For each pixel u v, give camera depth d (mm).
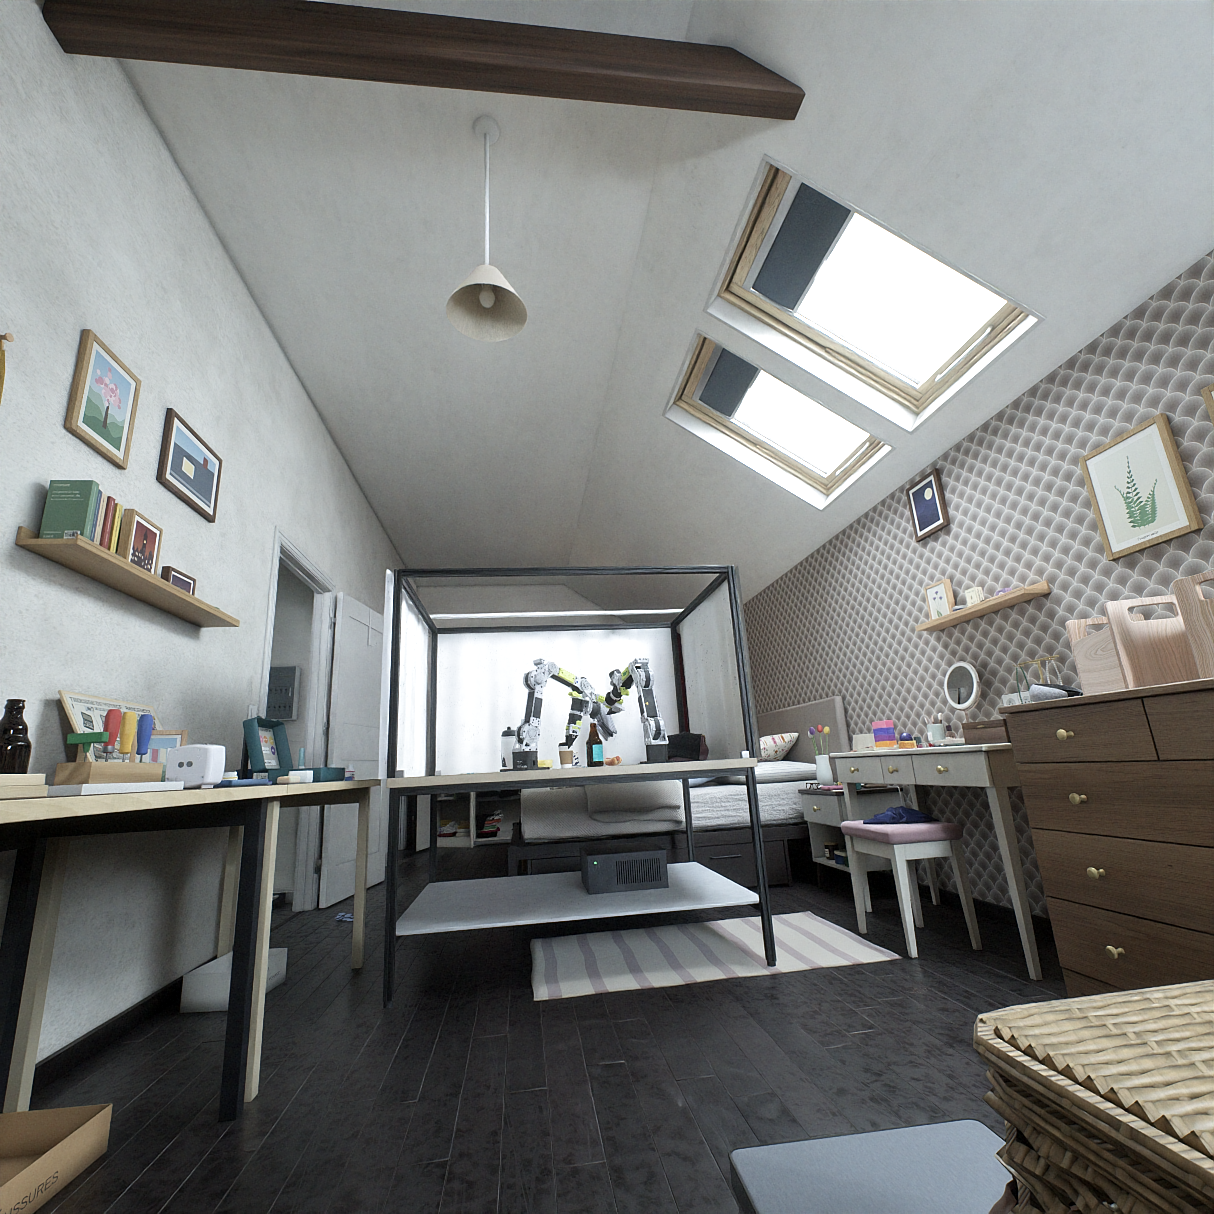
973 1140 865
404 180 2484
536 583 7960
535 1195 1103
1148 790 1549
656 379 3604
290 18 1788
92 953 1817
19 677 1573
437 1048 1724
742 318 2985
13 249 1577
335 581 4329
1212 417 1778
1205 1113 278
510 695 3441
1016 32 1624
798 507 3925
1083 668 1862
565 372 3753
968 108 1811
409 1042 1773
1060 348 2249
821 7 1794
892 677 3384
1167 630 1638
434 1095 1470
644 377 3647
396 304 3136
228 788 1325
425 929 2154
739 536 4625
